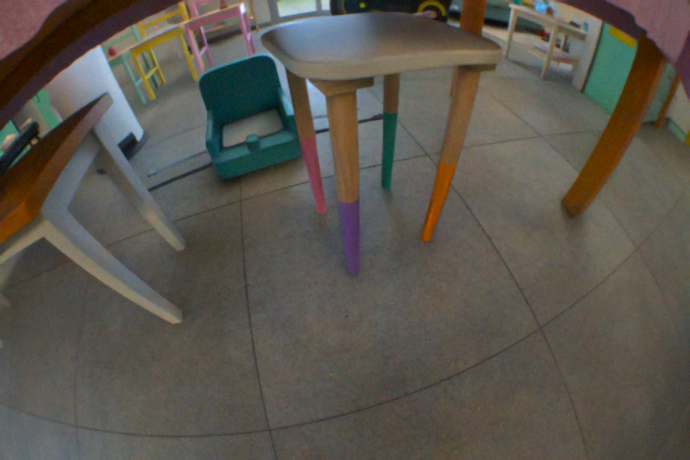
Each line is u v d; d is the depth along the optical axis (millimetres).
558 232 577
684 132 961
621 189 645
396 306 524
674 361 246
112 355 483
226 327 525
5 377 367
